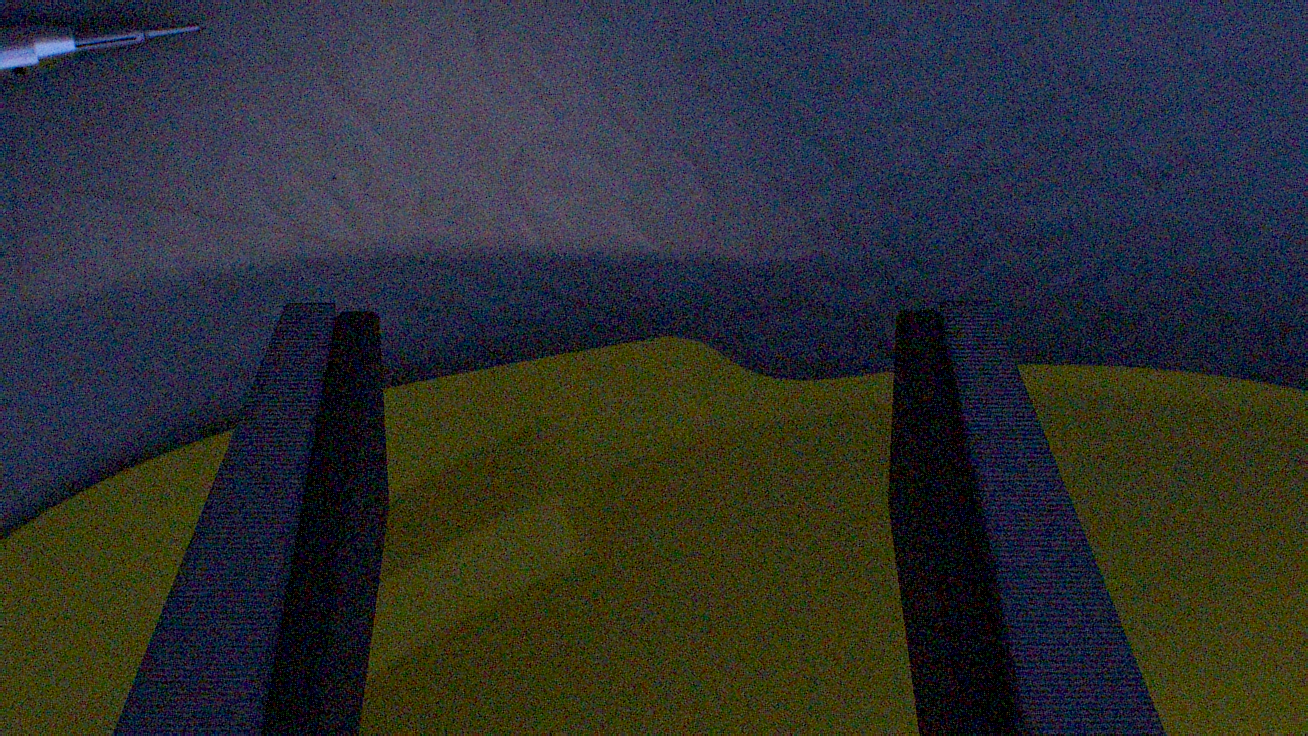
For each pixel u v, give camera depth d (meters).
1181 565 0.307
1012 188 0.382
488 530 0.337
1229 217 0.387
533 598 0.330
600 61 0.369
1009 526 0.119
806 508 0.327
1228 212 0.387
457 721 0.316
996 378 0.130
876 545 0.315
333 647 0.116
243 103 0.364
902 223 0.381
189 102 0.363
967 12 0.374
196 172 0.366
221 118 0.364
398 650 0.336
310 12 0.362
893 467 0.139
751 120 0.374
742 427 0.353
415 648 0.335
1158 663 0.291
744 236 0.379
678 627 0.311
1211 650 0.293
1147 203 0.385
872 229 0.381
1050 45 0.377
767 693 0.296
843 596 0.307
